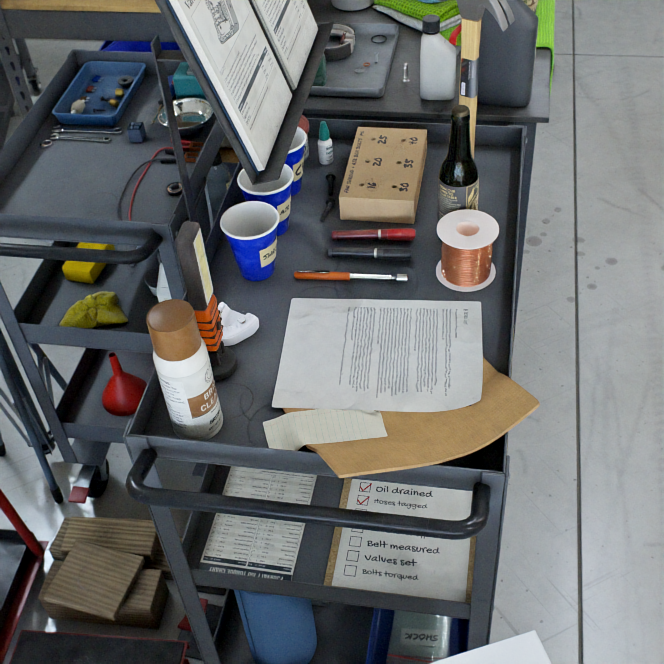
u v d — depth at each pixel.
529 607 1.924
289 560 1.444
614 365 2.374
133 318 1.853
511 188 1.549
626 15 3.643
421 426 1.193
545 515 2.076
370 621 1.710
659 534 2.024
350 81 1.798
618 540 2.020
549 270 2.640
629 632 1.872
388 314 1.356
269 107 1.294
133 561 1.936
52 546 2.057
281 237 1.497
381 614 1.715
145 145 1.799
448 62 1.674
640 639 1.860
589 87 3.297
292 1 1.426
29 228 1.604
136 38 2.026
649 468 2.146
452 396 1.230
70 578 1.918
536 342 2.447
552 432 2.237
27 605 2.001
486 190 1.549
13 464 2.273
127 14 1.988
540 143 3.077
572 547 2.015
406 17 1.941
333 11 2.009
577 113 3.187
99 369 2.176
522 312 2.529
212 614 1.952
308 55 1.466
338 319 1.355
